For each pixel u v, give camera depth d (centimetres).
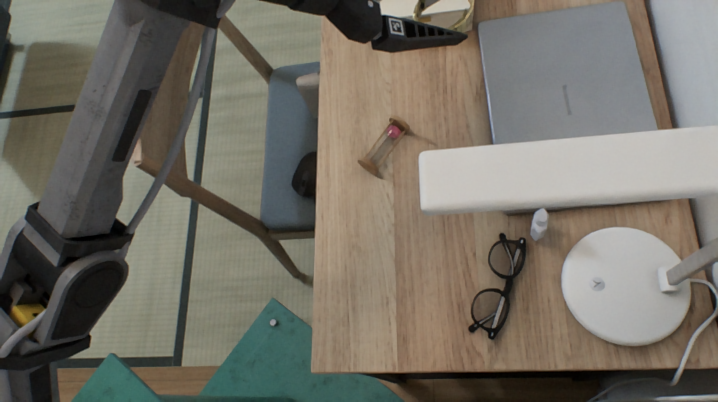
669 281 63.4
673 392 83.0
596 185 33.0
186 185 90.3
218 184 166.7
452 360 68.5
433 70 83.5
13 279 47.4
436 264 73.1
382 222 76.5
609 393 121.0
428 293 72.0
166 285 158.3
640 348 65.2
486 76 79.4
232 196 164.4
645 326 64.4
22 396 48.8
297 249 154.8
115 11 38.9
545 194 33.4
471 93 80.9
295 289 150.8
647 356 64.8
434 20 82.3
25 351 44.2
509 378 133.3
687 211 69.7
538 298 69.3
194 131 175.0
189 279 157.6
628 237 68.3
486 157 35.0
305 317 147.6
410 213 76.2
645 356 64.8
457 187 34.7
